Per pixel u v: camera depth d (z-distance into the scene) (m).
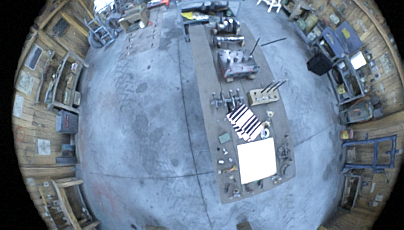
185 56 1.720
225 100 0.665
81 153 1.284
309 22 1.628
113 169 1.291
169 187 1.289
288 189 1.268
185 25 1.675
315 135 1.458
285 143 0.653
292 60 1.781
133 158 1.358
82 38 1.499
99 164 1.283
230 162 0.641
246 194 0.592
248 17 2.047
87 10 1.107
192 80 1.622
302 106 1.569
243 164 0.635
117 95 1.567
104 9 1.439
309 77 1.714
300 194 1.227
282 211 1.171
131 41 1.855
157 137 1.438
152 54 1.741
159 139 1.433
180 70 1.660
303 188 1.251
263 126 0.690
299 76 1.702
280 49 1.829
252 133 0.672
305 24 1.689
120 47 1.829
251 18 2.042
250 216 1.183
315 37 1.717
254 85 0.751
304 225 1.004
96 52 1.862
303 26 1.778
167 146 1.416
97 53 1.848
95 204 1.032
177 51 1.747
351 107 1.158
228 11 1.299
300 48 1.896
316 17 1.326
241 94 0.734
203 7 1.367
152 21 2.004
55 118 0.885
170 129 1.466
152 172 1.328
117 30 1.890
